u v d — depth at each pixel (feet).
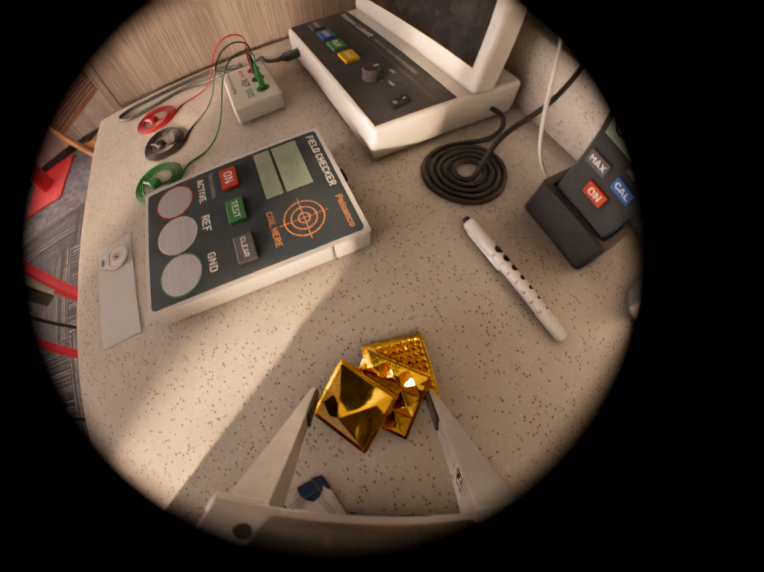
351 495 0.573
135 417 0.703
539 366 0.641
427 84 0.943
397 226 0.876
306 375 0.711
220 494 0.316
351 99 0.955
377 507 0.554
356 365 0.707
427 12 0.905
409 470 0.583
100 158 1.283
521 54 0.907
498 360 0.664
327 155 0.911
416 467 0.584
